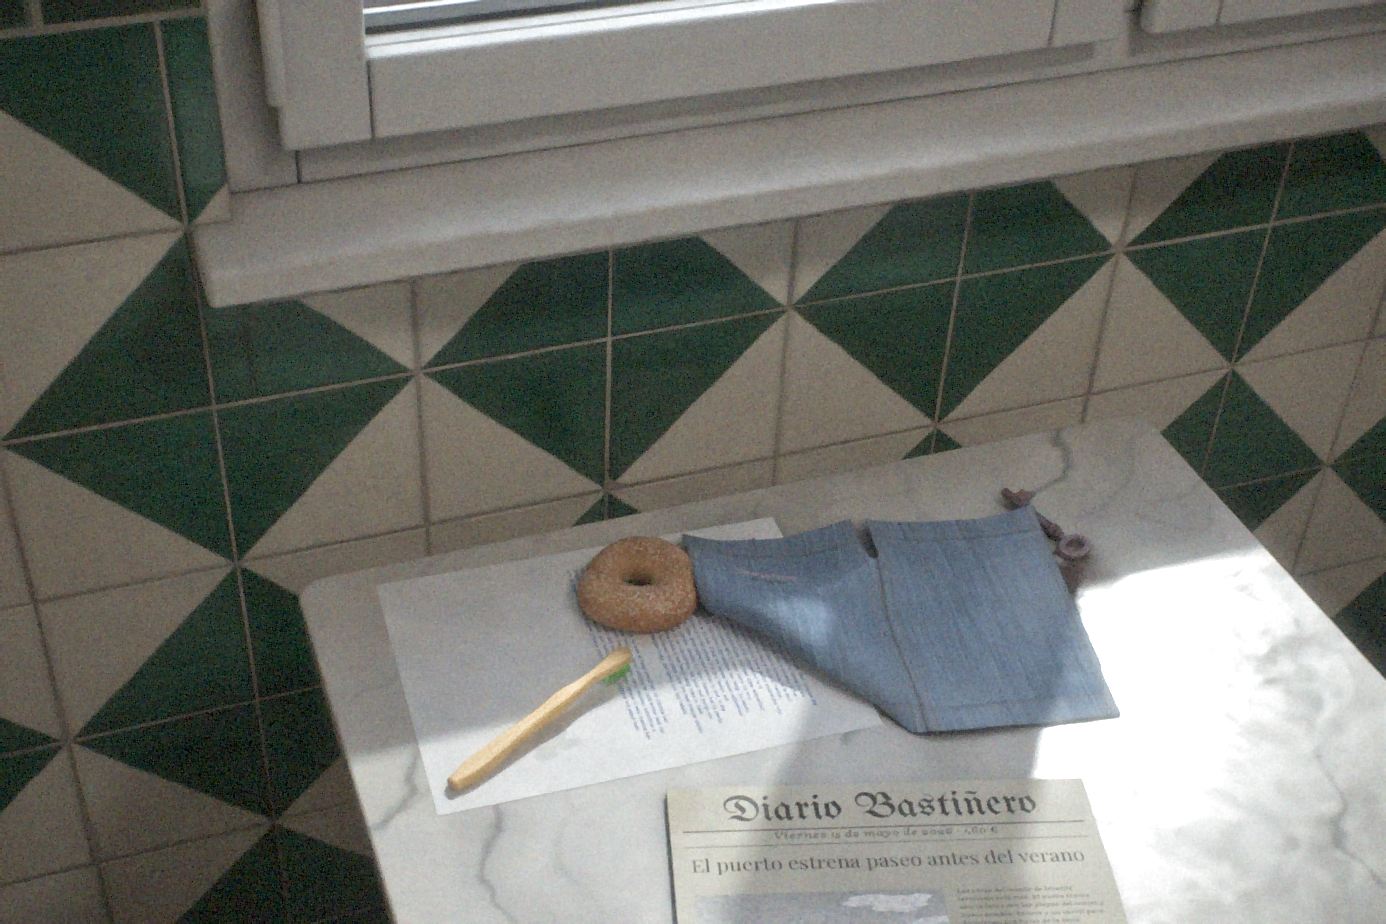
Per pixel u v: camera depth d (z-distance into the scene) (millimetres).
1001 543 1378
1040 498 1428
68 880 1567
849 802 1171
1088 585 1350
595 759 1199
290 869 1654
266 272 1208
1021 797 1180
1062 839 1154
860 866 1131
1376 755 1228
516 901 1108
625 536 1374
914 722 1229
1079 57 1452
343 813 1634
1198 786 1201
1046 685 1264
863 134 1375
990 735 1229
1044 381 1610
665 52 1296
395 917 1096
